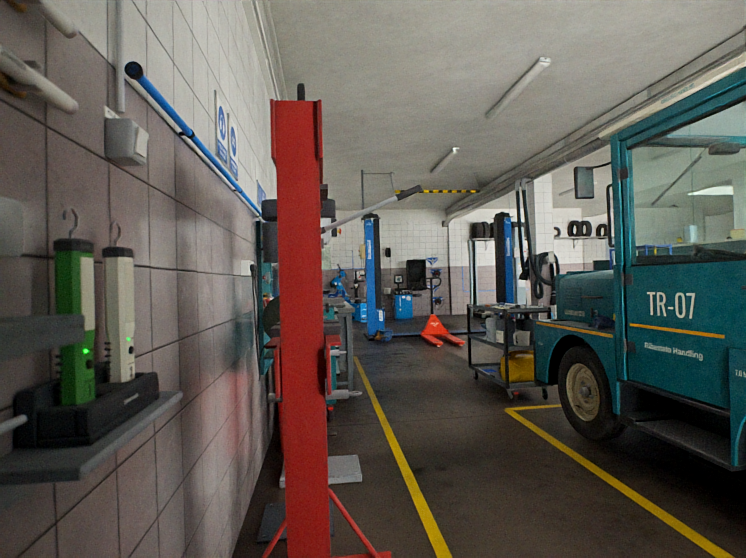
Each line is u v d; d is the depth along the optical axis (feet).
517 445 9.669
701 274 6.512
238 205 7.275
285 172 3.377
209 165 5.411
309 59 14.854
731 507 6.733
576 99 18.825
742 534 6.015
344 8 12.119
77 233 2.419
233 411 6.404
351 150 25.300
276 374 3.282
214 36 5.821
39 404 1.885
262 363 9.129
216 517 5.222
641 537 6.071
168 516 3.656
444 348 23.885
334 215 8.426
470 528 6.477
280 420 9.595
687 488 7.410
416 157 27.128
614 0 12.018
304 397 3.368
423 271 46.606
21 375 1.927
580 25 13.219
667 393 7.214
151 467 3.342
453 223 47.161
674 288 7.035
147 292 3.381
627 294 8.151
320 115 3.381
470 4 12.090
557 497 7.301
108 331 2.429
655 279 7.441
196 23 4.948
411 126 21.650
